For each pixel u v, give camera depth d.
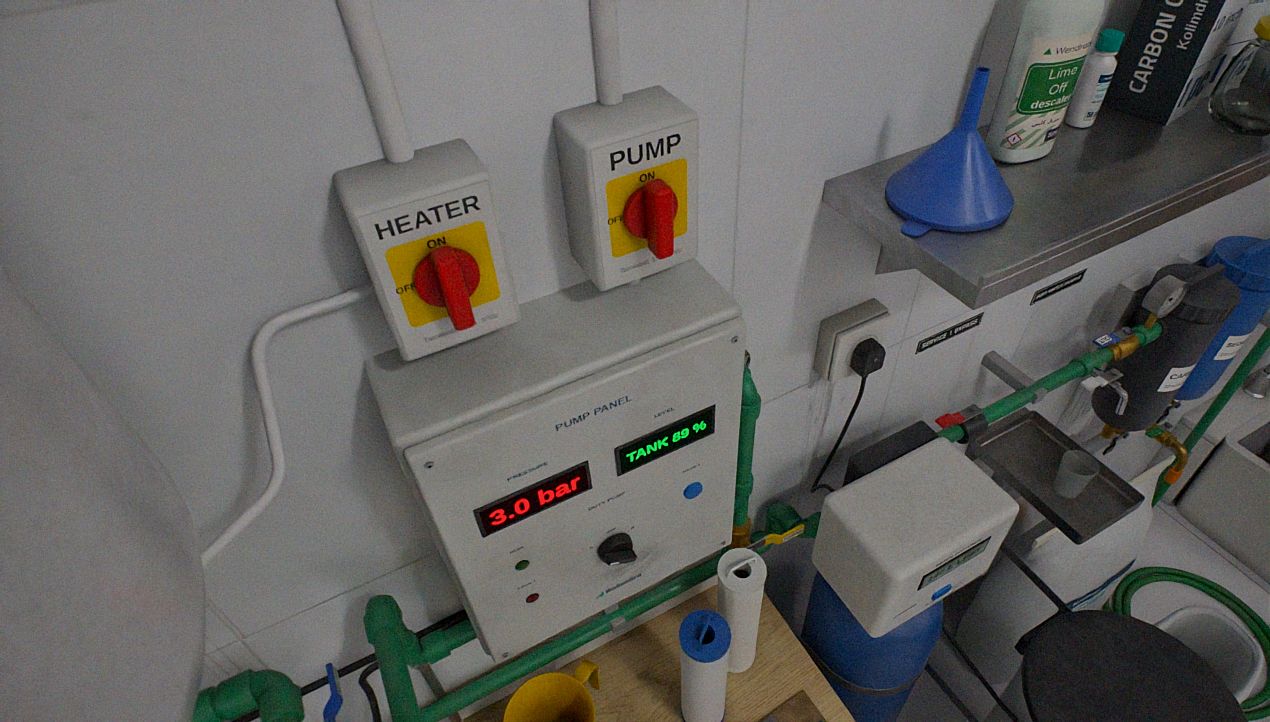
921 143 0.795
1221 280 1.212
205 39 0.428
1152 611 1.942
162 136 0.447
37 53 0.396
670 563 0.835
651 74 0.584
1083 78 0.785
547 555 0.704
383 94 0.481
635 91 0.585
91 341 0.499
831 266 0.849
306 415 0.621
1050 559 1.499
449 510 0.596
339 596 0.781
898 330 1.009
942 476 0.979
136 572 0.304
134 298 0.496
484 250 0.533
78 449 0.290
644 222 0.580
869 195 0.731
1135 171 0.741
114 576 0.290
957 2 0.696
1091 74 0.775
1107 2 0.804
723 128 0.651
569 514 0.681
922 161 0.693
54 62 0.401
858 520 0.934
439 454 0.552
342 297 0.543
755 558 0.960
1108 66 0.765
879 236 0.709
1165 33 0.768
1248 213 1.371
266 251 0.520
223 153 0.469
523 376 0.591
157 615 0.313
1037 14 0.670
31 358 0.281
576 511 0.683
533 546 0.684
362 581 0.784
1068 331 1.296
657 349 0.617
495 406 0.572
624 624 1.051
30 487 0.254
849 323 0.897
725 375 0.667
